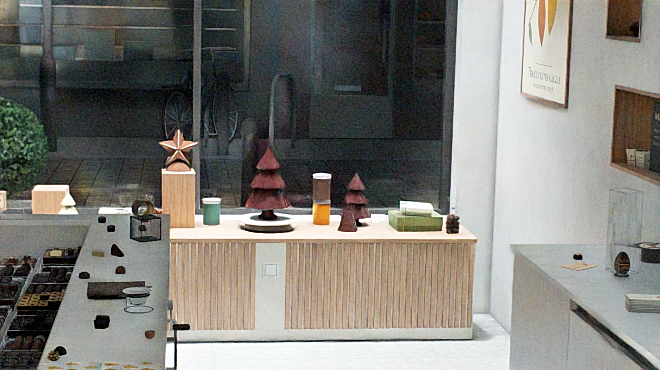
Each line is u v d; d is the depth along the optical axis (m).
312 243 6.120
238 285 6.106
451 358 5.954
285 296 6.144
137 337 3.003
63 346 2.914
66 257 4.316
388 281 6.193
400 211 6.484
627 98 4.869
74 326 3.087
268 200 6.225
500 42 6.584
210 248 6.070
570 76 5.422
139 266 3.765
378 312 6.213
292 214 6.728
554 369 3.594
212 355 5.909
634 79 4.663
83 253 3.928
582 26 5.266
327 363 5.826
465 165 6.662
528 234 6.054
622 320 3.114
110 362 2.796
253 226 6.241
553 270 3.663
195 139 6.611
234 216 6.644
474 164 6.667
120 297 3.361
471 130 6.637
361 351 6.034
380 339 6.242
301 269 6.131
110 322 3.131
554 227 5.639
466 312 6.274
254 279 6.111
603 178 4.995
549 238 5.713
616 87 4.848
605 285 3.488
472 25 6.553
